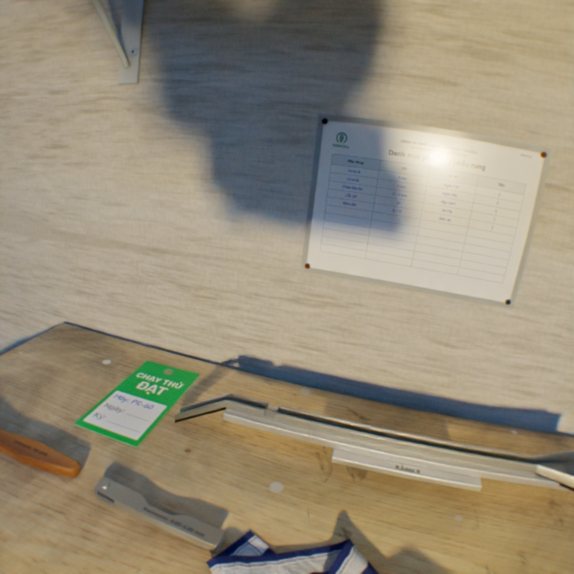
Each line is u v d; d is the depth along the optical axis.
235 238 0.413
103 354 0.443
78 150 0.432
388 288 0.386
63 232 0.475
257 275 0.420
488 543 0.243
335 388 0.437
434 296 0.376
